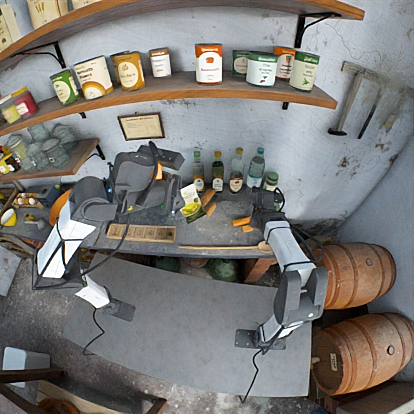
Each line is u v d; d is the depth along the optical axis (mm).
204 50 360
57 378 878
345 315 969
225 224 889
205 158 935
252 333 575
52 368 865
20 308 1212
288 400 854
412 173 682
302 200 1170
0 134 469
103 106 449
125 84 432
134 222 907
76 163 688
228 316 629
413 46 325
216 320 621
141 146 392
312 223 1398
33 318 1178
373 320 619
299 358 504
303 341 543
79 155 727
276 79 507
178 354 541
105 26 429
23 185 1133
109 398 859
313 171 956
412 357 432
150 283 715
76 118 727
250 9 401
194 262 1410
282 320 298
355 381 440
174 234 836
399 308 676
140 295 682
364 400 451
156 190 378
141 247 818
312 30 423
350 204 1175
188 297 680
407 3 215
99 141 836
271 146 851
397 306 695
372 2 271
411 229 689
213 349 553
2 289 1221
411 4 210
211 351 548
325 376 602
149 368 503
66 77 403
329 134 756
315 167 932
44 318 1201
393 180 835
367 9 299
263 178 1030
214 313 638
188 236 852
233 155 912
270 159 916
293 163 924
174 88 432
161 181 398
